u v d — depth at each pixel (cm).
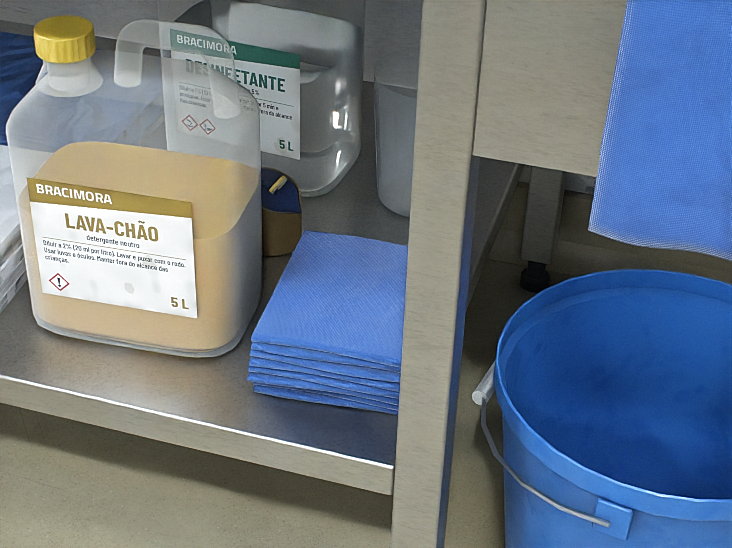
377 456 102.9
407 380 96.0
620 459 127.8
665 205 76.2
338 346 103.9
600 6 76.1
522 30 78.4
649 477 128.3
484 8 78.2
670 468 126.9
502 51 79.6
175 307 108.6
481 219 130.9
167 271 106.6
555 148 82.2
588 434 125.7
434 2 78.6
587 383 122.6
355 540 126.8
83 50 102.9
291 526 128.0
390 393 104.6
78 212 105.2
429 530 104.1
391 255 114.3
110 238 106.0
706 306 117.8
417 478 101.3
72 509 129.0
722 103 72.2
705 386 121.2
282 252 124.6
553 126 81.4
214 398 107.9
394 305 108.4
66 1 167.3
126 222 104.6
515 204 163.9
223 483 132.5
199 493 131.3
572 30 77.5
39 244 108.0
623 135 74.8
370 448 103.7
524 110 81.3
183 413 106.3
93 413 108.6
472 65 80.2
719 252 77.1
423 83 81.9
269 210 121.5
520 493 107.6
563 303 116.9
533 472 103.5
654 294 118.7
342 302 108.6
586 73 78.7
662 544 99.2
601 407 124.4
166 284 107.4
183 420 105.9
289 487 132.3
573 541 103.5
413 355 94.5
